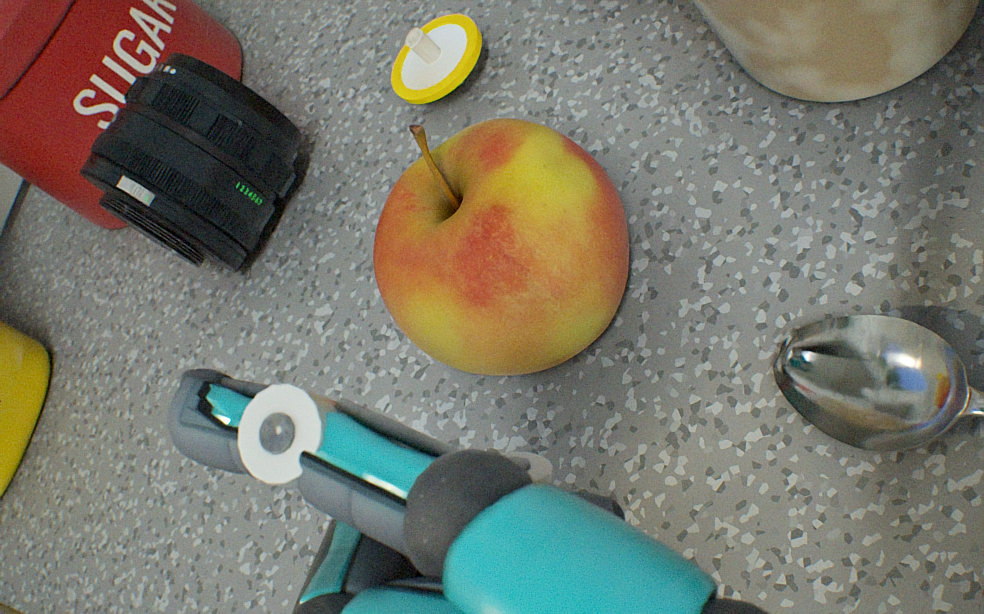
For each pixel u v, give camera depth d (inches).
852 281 9.40
